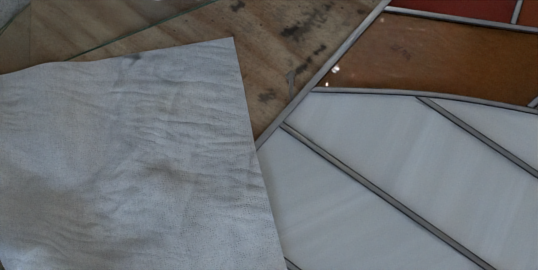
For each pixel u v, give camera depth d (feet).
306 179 2.657
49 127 2.671
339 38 2.878
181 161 2.688
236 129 2.731
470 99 2.767
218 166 2.671
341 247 2.570
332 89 2.776
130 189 2.628
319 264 2.548
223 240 2.561
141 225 2.590
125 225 2.601
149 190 2.619
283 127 2.720
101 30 2.883
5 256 2.448
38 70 2.769
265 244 2.560
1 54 2.843
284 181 2.654
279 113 2.763
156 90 2.778
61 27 2.886
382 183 2.654
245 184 2.625
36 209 2.563
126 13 2.910
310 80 2.788
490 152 2.700
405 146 2.706
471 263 2.553
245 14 2.913
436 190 2.647
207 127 2.736
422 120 2.743
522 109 2.755
